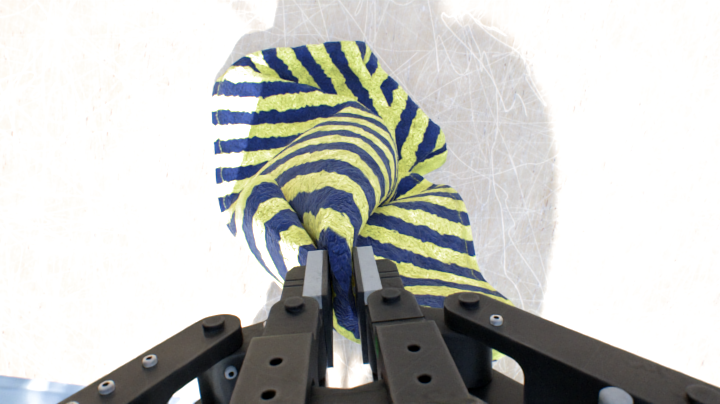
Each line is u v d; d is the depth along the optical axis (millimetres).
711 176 421
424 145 368
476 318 103
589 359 86
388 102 373
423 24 385
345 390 85
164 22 370
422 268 233
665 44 403
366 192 191
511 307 107
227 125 376
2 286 384
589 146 409
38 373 394
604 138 409
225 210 386
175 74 375
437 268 239
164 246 390
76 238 384
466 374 108
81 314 391
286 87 363
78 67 369
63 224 382
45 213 380
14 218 378
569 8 393
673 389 77
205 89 378
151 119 377
